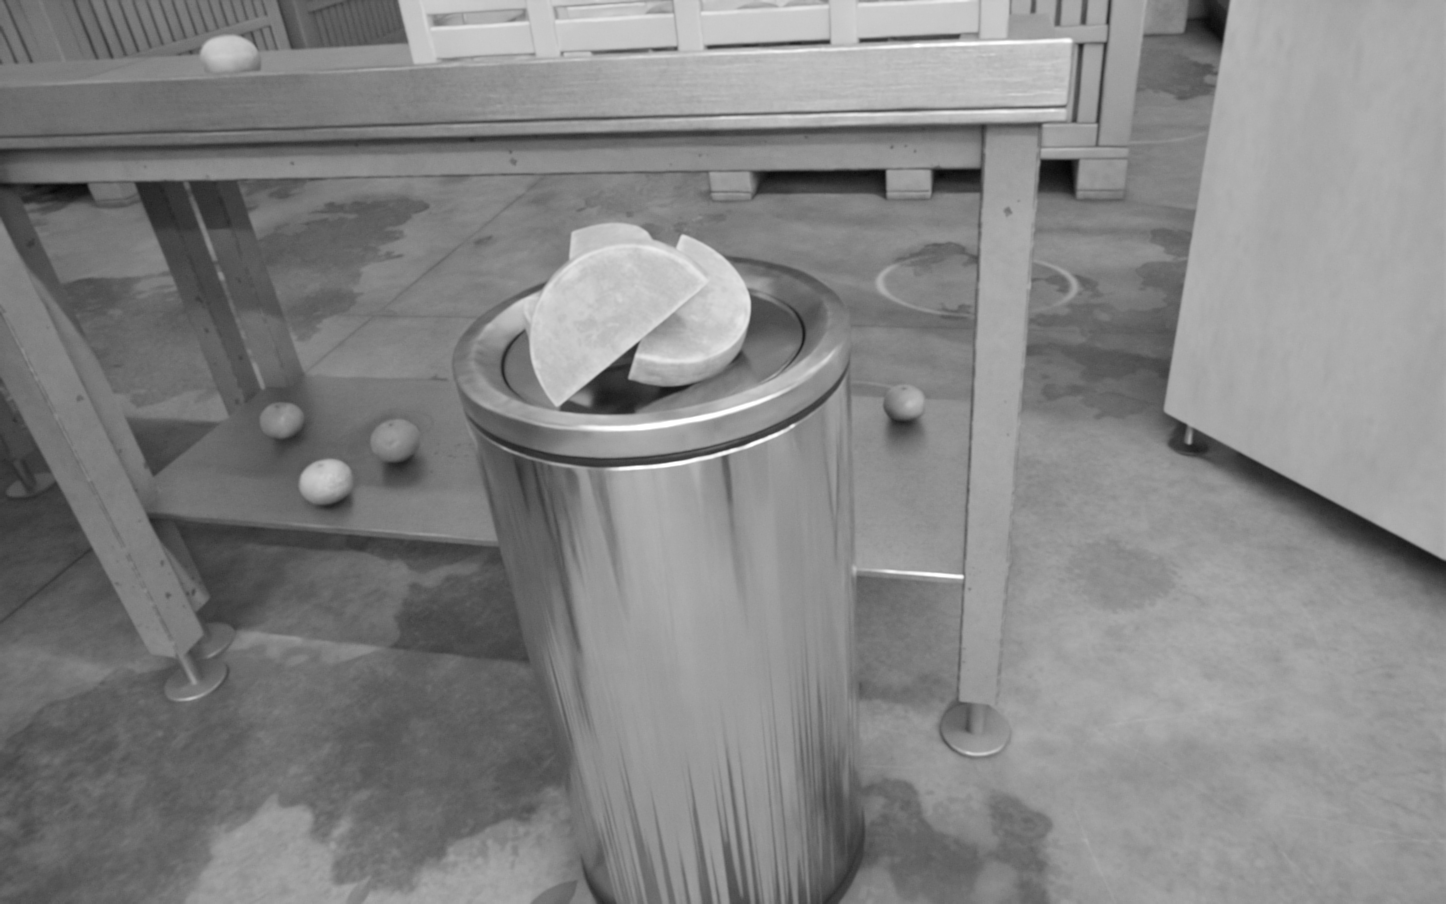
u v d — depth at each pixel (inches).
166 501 50.81
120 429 48.89
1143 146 119.16
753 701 31.30
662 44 32.60
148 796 47.25
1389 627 49.78
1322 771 42.96
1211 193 55.67
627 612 28.91
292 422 54.45
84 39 126.71
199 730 50.64
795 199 112.83
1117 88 98.73
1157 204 102.39
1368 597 51.69
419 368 84.09
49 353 43.07
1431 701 45.65
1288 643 49.45
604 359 27.02
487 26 33.50
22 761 49.83
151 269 111.40
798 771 34.03
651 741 31.80
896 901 39.57
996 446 37.09
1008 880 39.92
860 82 30.54
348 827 44.80
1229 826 41.10
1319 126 48.89
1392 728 44.56
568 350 26.95
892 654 51.20
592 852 37.92
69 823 46.28
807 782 34.65
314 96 34.88
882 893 39.92
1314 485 55.56
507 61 32.76
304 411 57.90
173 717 51.58
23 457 71.60
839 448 29.74
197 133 36.81
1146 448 65.02
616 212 114.18
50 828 46.12
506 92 33.25
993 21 30.08
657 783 32.89
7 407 69.61
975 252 95.41
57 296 45.17
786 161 33.39
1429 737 43.98
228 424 57.34
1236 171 53.82
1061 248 94.55
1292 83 49.44
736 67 31.13
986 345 35.02
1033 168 31.42
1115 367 74.40
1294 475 56.55
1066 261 91.85
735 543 27.97
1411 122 45.00
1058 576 55.17
